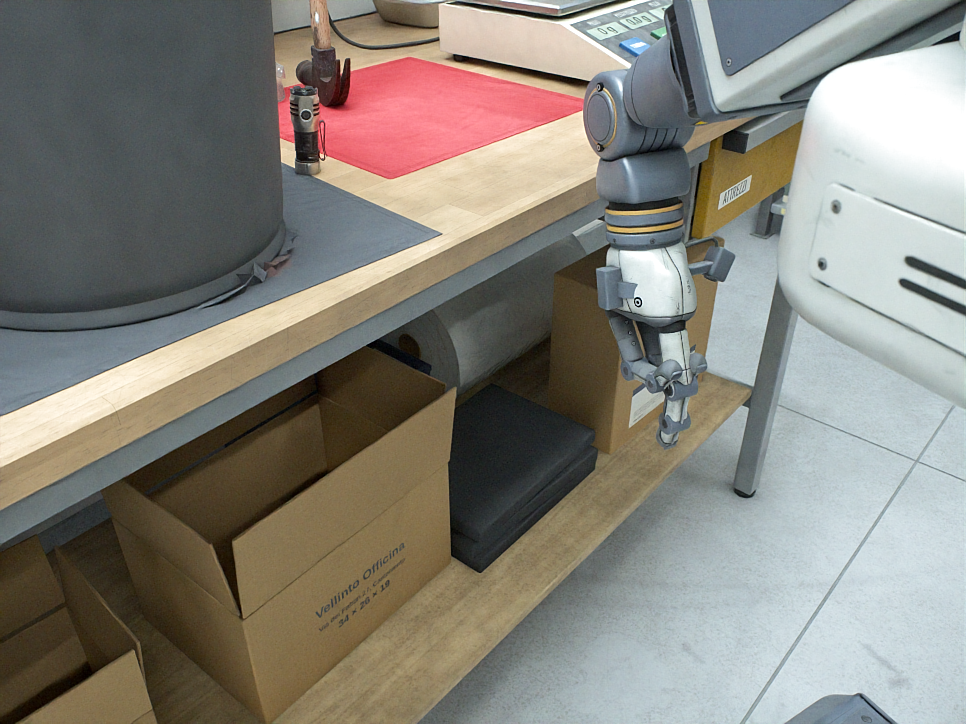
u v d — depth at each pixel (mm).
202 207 539
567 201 761
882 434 1905
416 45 1199
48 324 539
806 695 1345
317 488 903
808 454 1846
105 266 522
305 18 1291
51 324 539
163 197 516
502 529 1236
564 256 1626
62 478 491
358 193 740
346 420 1242
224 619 941
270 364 556
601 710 1323
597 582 1541
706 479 1777
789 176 1234
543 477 1282
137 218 514
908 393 2038
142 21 460
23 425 463
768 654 1411
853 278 294
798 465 1815
